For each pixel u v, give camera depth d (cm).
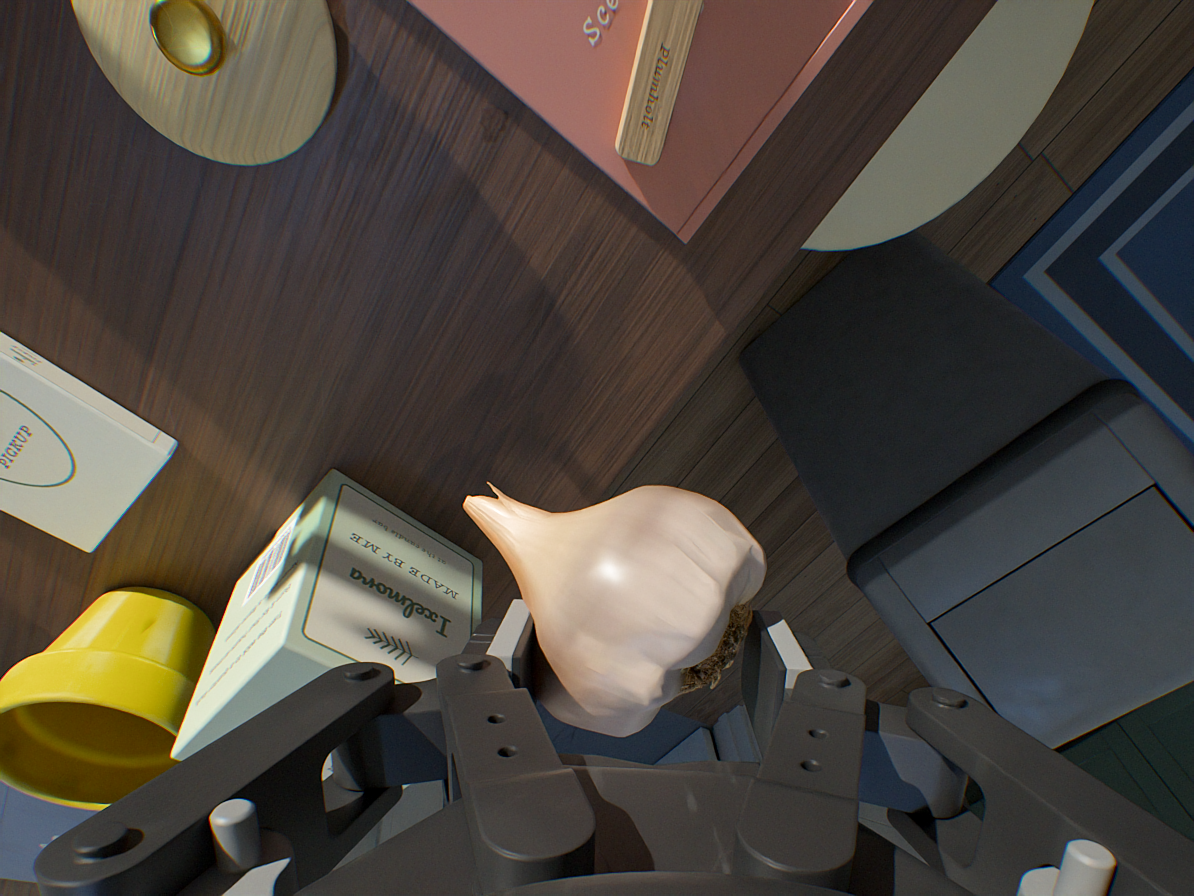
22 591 39.7
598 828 8.5
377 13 24.5
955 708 11.7
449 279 30.9
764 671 14.6
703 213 29.9
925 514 84.4
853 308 113.7
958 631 82.6
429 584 36.9
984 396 87.0
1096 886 8.2
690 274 32.0
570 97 26.6
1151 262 130.5
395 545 36.7
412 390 34.3
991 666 81.5
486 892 7.1
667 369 35.1
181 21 21.3
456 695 10.5
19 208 27.2
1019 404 82.8
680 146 28.2
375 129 26.8
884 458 94.0
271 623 30.1
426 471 37.5
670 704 207.1
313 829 10.4
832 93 27.8
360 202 28.4
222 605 42.1
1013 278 129.4
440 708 12.0
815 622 189.7
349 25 24.7
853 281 117.1
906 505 87.8
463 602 38.3
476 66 25.9
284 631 28.2
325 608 30.5
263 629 30.6
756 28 25.9
